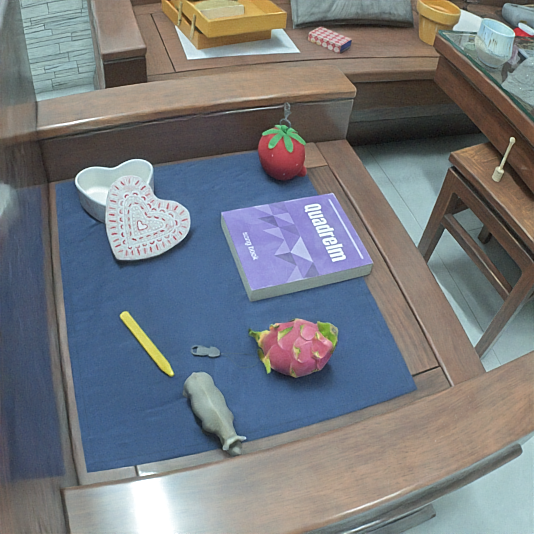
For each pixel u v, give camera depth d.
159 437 0.626
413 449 0.489
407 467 0.475
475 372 0.677
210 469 0.484
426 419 0.512
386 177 1.563
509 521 0.828
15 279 0.495
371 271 0.811
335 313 0.755
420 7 1.332
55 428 0.533
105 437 0.623
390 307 0.763
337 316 0.751
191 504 0.458
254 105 0.939
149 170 0.904
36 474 0.386
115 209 0.810
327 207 0.864
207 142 0.979
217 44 1.298
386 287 0.789
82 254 0.829
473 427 0.500
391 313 0.755
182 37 1.347
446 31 1.095
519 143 0.920
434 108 1.617
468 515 0.856
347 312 0.756
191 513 0.452
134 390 0.671
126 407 0.653
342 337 0.727
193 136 0.961
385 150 1.656
